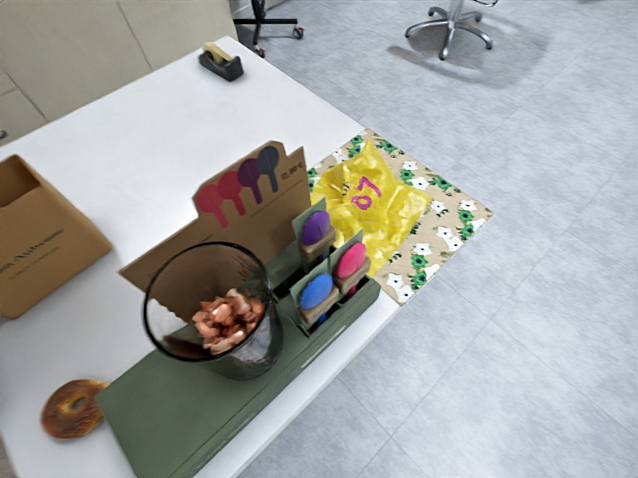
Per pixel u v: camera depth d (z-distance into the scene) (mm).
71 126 982
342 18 2615
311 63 2341
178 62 1122
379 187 751
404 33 2482
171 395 554
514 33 2431
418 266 719
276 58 2385
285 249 683
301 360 574
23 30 1549
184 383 562
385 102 2111
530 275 1498
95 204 835
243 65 1101
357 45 2428
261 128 950
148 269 458
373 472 1158
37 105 1751
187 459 509
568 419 1214
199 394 553
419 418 1234
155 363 580
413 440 1201
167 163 896
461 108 2058
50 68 1696
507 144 1896
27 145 949
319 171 862
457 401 1258
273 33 2545
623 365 1298
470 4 2649
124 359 645
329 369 622
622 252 1537
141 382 565
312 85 2220
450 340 1370
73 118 1000
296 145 912
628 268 1497
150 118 988
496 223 1640
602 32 2397
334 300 565
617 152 1836
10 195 662
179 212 814
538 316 1405
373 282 640
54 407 580
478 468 1152
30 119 1766
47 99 1764
